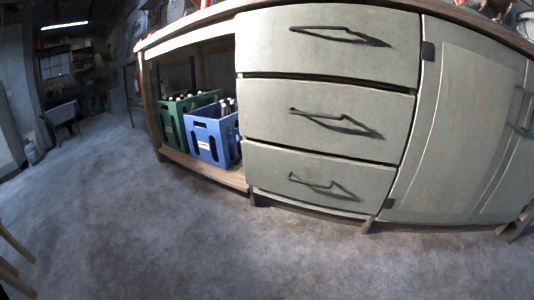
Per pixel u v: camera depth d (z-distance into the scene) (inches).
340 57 15.33
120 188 28.09
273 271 18.04
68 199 17.22
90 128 65.95
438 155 13.82
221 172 32.29
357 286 14.52
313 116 17.03
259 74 20.50
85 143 46.44
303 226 25.96
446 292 8.20
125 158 40.72
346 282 15.47
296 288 15.45
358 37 13.84
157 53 27.73
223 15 18.80
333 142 18.84
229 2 16.22
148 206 25.78
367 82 16.03
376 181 18.26
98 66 101.62
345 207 21.33
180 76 60.48
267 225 26.18
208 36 21.50
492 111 8.81
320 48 15.75
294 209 28.50
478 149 10.85
